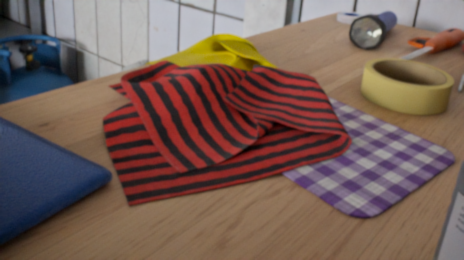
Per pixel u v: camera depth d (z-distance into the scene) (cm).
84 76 159.1
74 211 28.1
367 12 91.1
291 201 31.0
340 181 33.5
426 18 84.5
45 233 26.1
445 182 35.0
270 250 26.5
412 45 68.8
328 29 76.8
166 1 125.2
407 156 37.9
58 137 36.2
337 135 39.8
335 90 51.0
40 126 37.6
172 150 35.4
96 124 38.8
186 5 121.2
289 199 31.2
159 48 131.7
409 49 69.6
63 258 24.5
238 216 29.1
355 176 34.3
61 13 158.2
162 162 33.9
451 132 43.4
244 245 26.7
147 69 47.4
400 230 29.2
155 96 39.5
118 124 36.9
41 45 155.1
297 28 75.6
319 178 33.6
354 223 29.4
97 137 36.7
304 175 33.8
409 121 44.9
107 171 30.6
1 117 36.1
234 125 39.5
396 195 32.5
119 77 49.0
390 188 33.2
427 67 52.1
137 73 45.8
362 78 55.5
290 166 34.5
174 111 38.5
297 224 28.8
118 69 146.1
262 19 102.7
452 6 81.2
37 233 26.1
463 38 74.9
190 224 28.0
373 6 90.0
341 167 35.4
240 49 54.8
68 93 44.0
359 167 35.6
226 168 33.9
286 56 60.9
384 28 65.9
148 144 35.8
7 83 140.5
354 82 53.9
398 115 46.1
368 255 26.8
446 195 33.4
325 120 40.6
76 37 156.2
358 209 30.5
